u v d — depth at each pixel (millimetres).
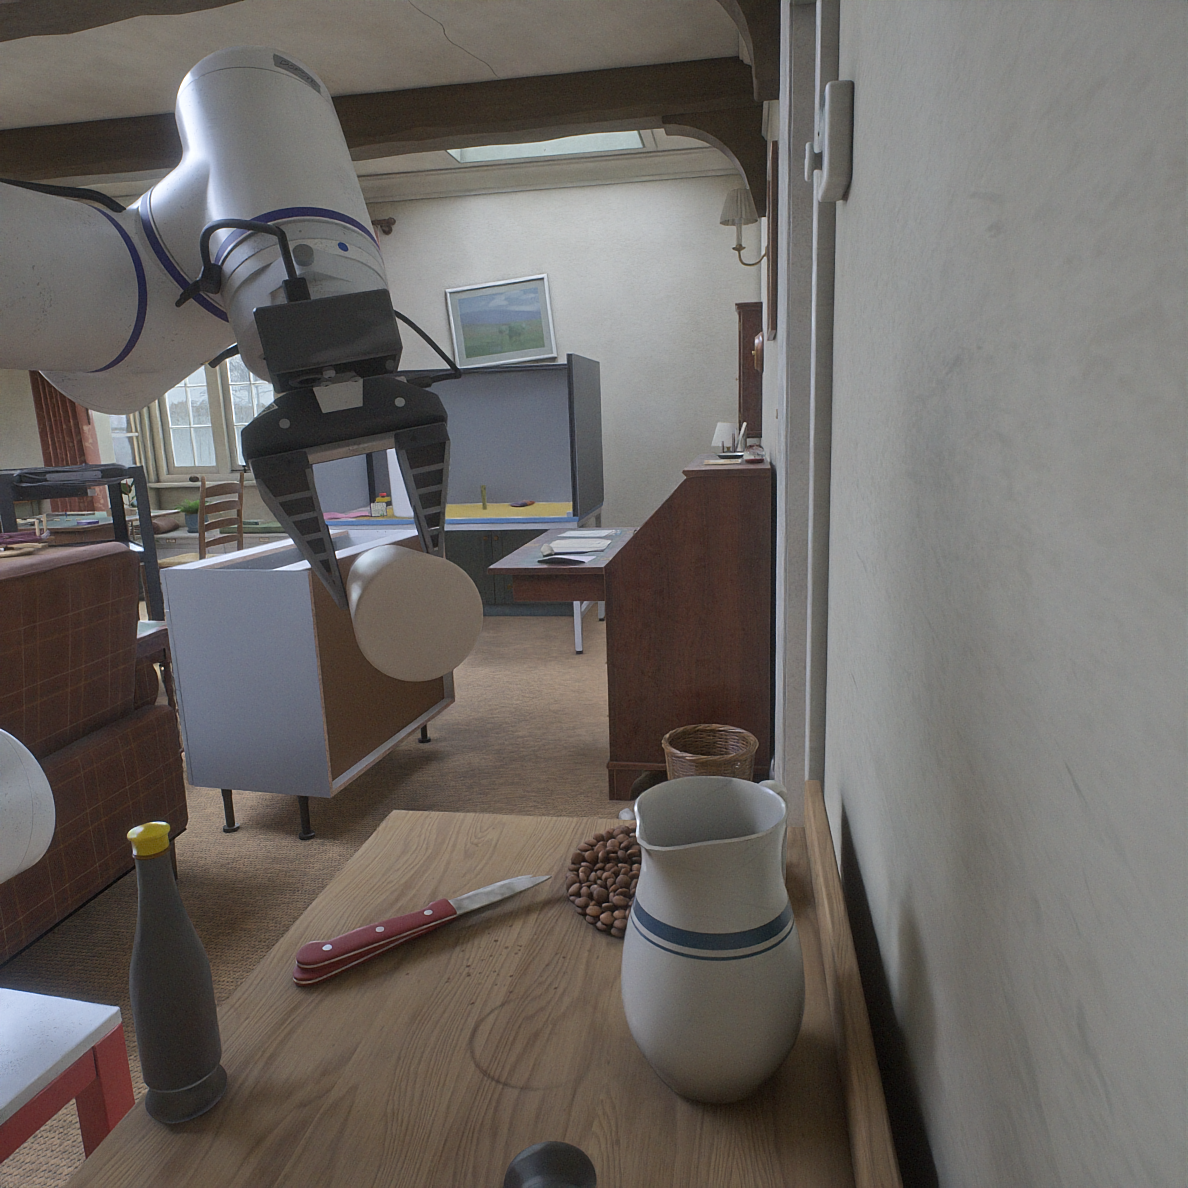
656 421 5604
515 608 5575
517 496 5328
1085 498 250
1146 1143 212
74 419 6103
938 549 441
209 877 2461
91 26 2839
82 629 2058
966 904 385
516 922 742
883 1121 459
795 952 535
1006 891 326
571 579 2764
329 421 501
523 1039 602
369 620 413
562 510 4795
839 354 904
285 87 538
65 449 6159
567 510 4786
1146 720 212
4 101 4055
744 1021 510
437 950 707
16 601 1853
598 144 5074
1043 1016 285
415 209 5574
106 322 519
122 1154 518
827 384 978
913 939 506
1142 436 214
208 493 5096
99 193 546
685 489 2626
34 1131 773
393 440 519
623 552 2695
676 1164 498
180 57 3643
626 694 2787
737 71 3841
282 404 499
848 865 824
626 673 2773
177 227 536
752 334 4866
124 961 2084
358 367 458
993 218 343
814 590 1026
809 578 1032
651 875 530
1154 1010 208
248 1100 556
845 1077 524
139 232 542
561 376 5139
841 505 884
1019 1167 310
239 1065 587
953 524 409
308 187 515
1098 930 241
